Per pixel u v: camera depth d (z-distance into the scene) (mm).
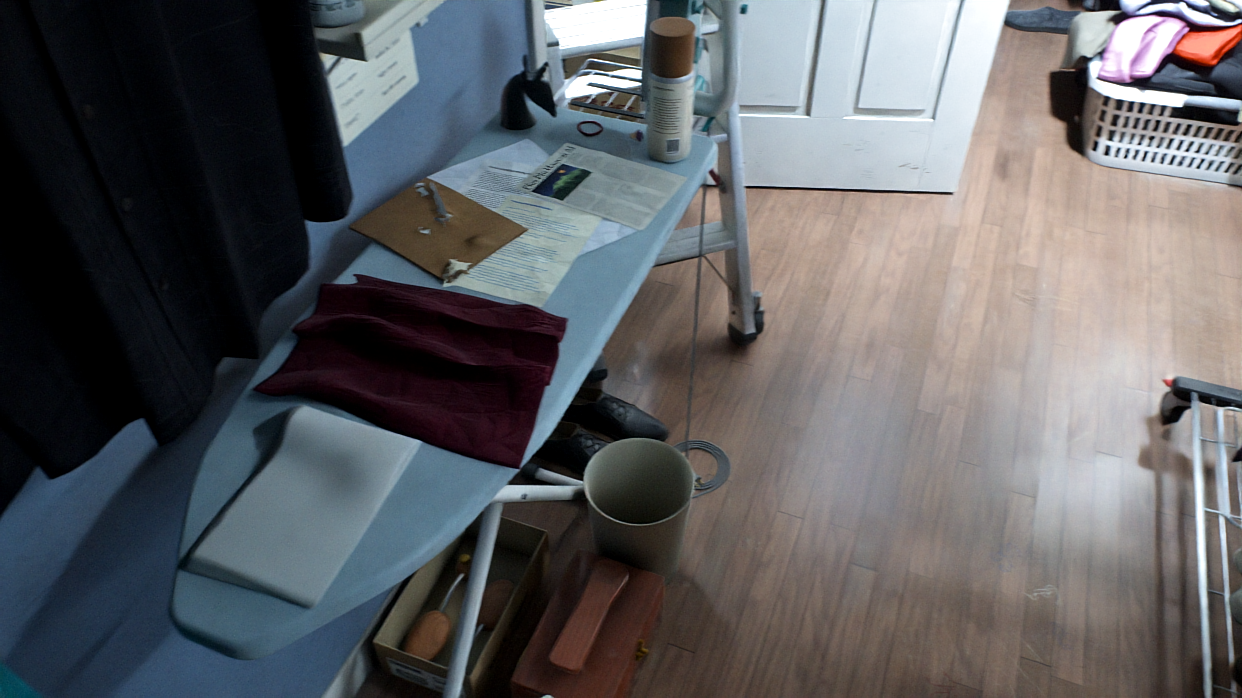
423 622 1811
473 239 1282
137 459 1101
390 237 1302
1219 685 1752
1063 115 3243
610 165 1432
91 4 714
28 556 990
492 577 1932
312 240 1307
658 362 2386
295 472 1002
